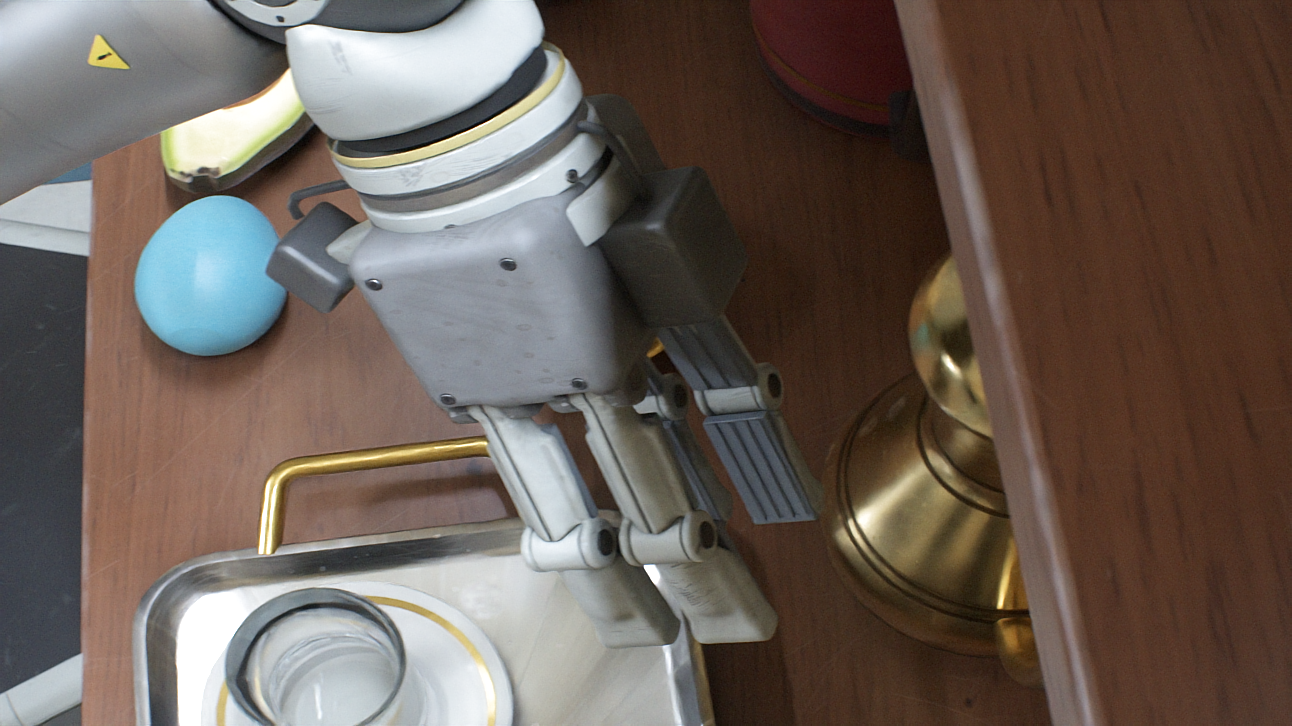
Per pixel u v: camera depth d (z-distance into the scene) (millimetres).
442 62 456
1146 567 255
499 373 497
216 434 785
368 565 750
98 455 782
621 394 496
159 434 786
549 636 735
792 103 844
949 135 291
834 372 786
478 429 781
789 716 719
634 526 527
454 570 749
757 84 854
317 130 853
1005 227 280
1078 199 282
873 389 781
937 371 561
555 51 498
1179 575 254
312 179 841
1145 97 290
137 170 847
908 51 317
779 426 578
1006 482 279
